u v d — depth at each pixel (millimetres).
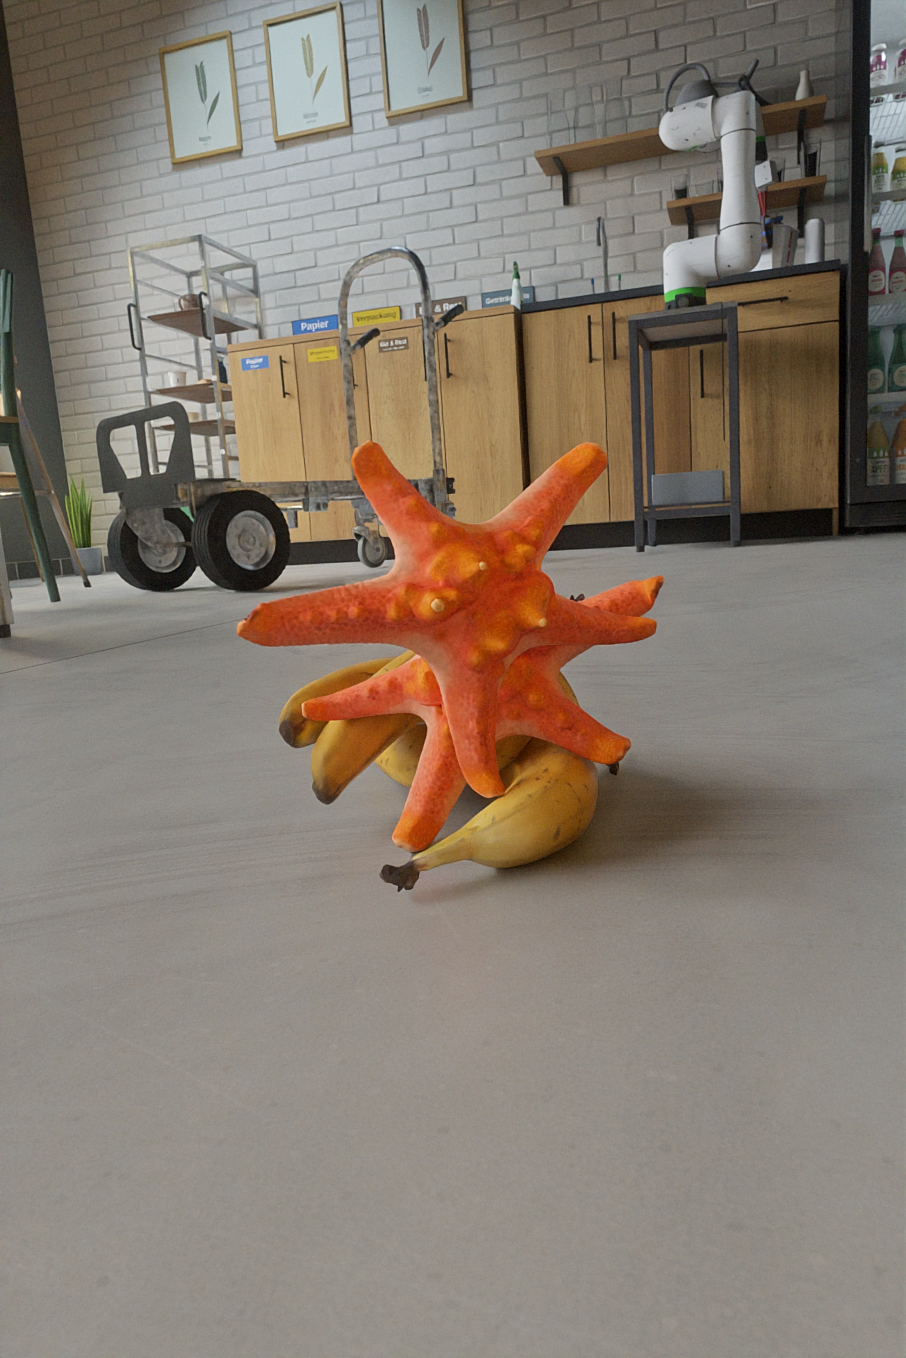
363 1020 244
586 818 355
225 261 4298
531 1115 200
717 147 3222
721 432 3292
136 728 653
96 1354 148
